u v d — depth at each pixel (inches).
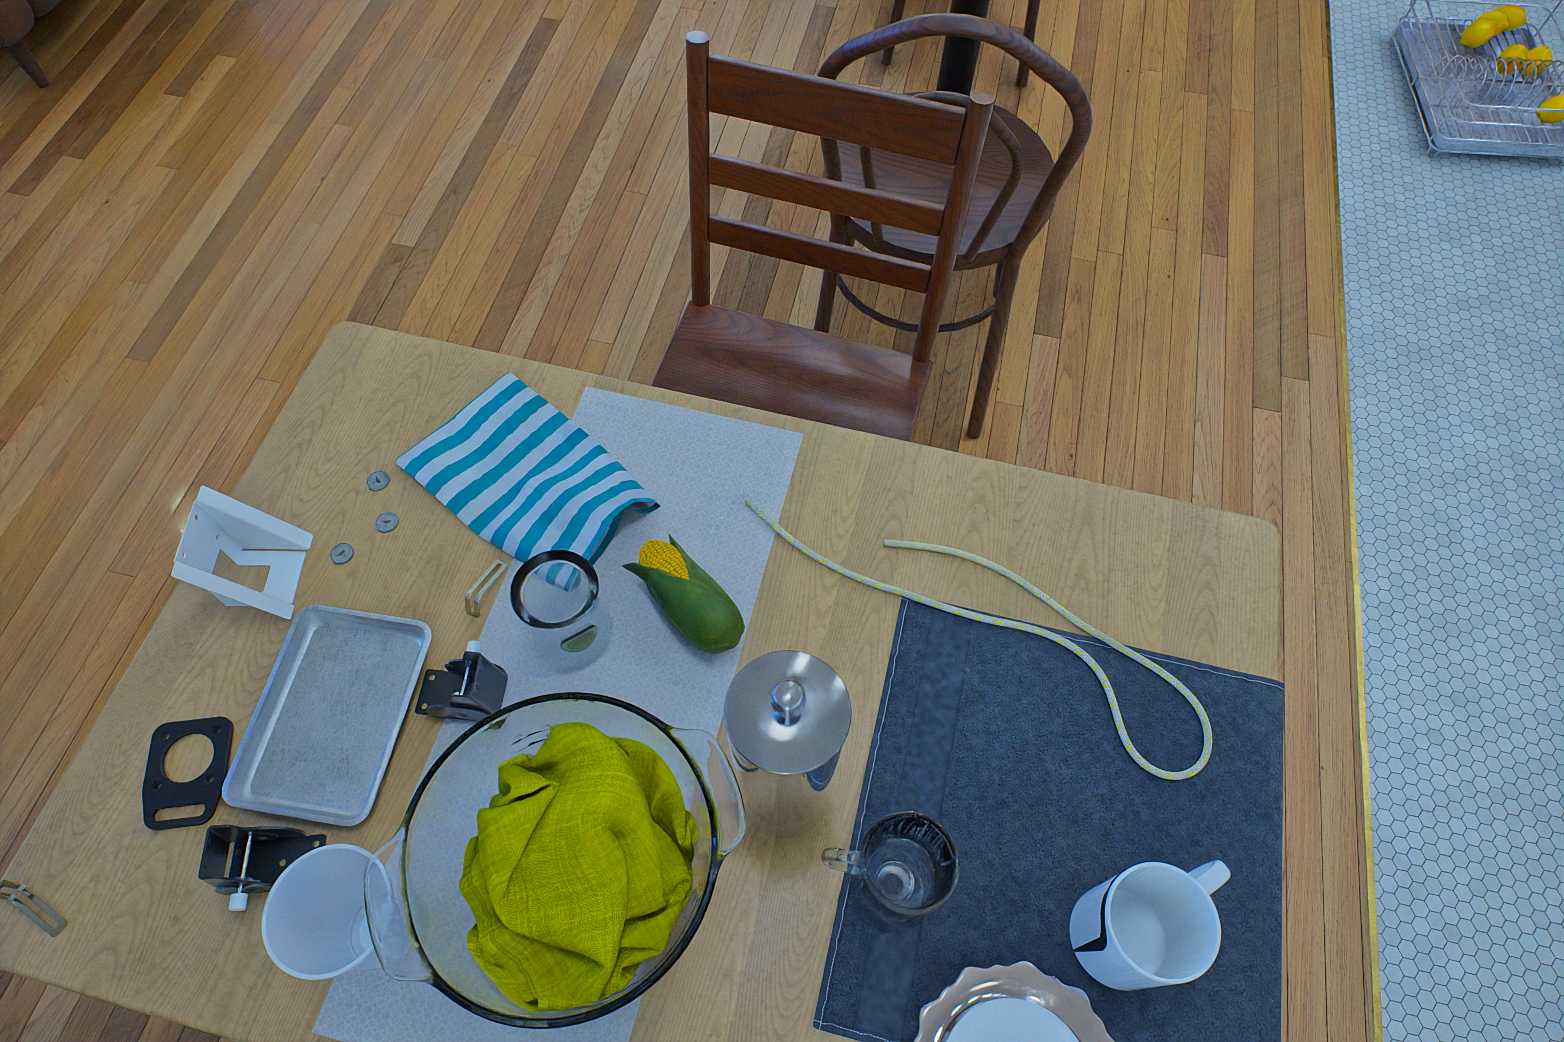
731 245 57.35
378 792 35.86
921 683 37.88
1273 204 91.29
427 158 92.98
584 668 38.17
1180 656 38.69
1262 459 78.00
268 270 86.19
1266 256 88.22
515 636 38.77
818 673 28.21
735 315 61.19
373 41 100.92
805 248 55.95
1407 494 76.61
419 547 40.61
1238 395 80.93
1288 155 94.42
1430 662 70.04
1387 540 74.67
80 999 58.95
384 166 92.43
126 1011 58.68
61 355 81.60
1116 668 38.25
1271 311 85.20
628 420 43.67
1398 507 76.05
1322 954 60.89
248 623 38.93
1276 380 81.70
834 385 58.74
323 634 38.69
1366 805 65.19
